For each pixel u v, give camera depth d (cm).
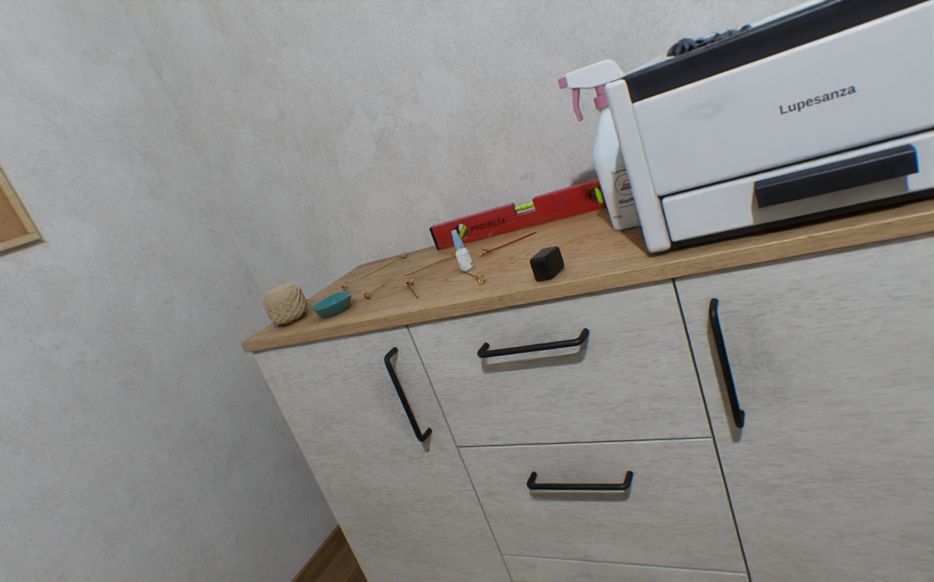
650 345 76.9
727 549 85.0
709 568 87.8
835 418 70.3
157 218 144.9
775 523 79.8
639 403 81.3
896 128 57.3
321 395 110.6
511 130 115.8
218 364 152.9
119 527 126.3
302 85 132.7
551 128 112.2
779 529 79.9
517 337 85.6
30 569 112.0
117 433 129.0
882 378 66.1
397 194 133.8
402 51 118.9
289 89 134.7
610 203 89.4
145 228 141.9
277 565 158.3
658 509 87.4
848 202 61.4
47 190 124.9
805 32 57.4
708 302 71.2
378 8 117.3
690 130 65.4
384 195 135.4
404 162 129.5
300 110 135.8
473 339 89.3
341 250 148.1
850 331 65.5
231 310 158.9
